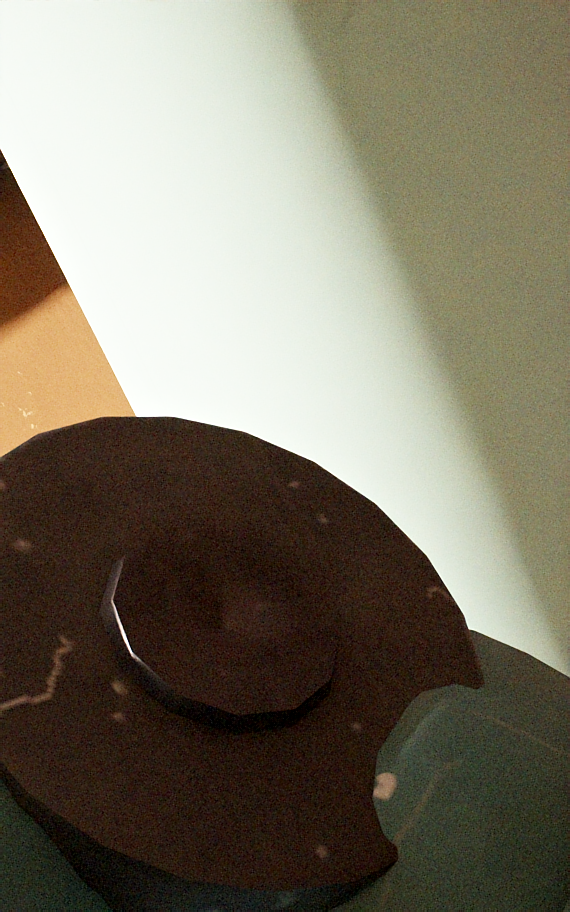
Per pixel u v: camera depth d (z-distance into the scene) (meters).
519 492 0.093
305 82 0.083
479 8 0.085
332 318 0.088
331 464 0.093
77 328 1.323
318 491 0.052
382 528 0.052
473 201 0.087
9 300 1.323
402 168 0.085
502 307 0.089
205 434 0.052
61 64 0.085
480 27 0.085
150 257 0.089
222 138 0.084
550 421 0.092
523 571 0.095
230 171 0.085
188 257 0.088
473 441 0.092
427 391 0.090
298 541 0.050
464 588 0.095
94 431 0.050
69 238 0.093
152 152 0.085
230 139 0.084
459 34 0.085
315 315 0.088
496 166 0.087
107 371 1.314
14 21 0.084
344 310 0.088
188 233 0.087
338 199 0.085
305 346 0.089
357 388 0.090
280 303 0.088
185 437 0.051
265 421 0.092
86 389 1.307
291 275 0.087
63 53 0.084
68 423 1.295
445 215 0.087
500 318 0.090
